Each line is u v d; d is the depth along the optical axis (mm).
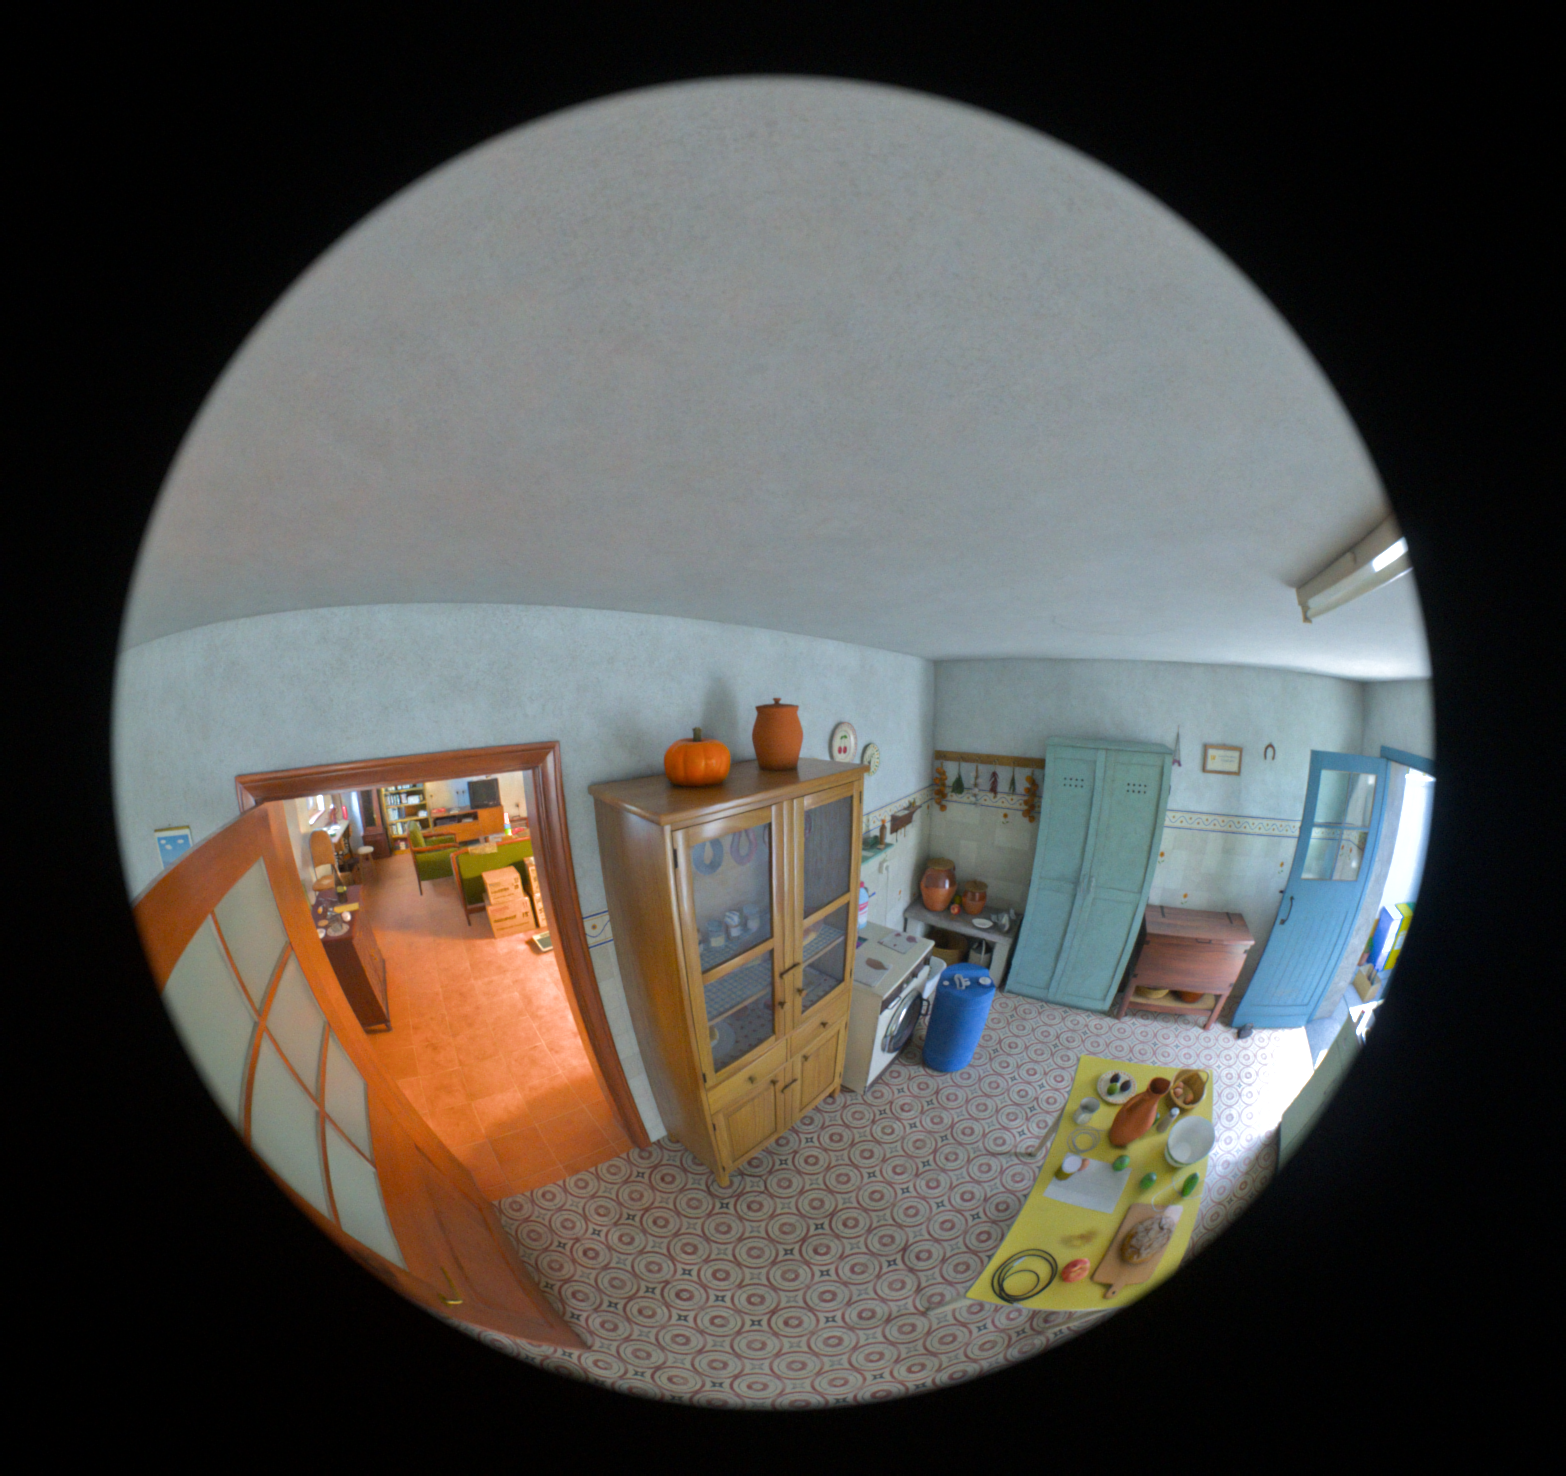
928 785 3292
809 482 520
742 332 229
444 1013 1998
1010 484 453
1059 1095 1391
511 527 554
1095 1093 840
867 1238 819
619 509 569
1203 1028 1243
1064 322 145
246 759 427
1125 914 1893
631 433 370
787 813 1287
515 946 3137
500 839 4801
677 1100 1225
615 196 66
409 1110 709
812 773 1441
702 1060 1070
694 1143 1230
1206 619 835
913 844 3161
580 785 1257
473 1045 1799
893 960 1960
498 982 2563
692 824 1024
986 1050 1963
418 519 423
